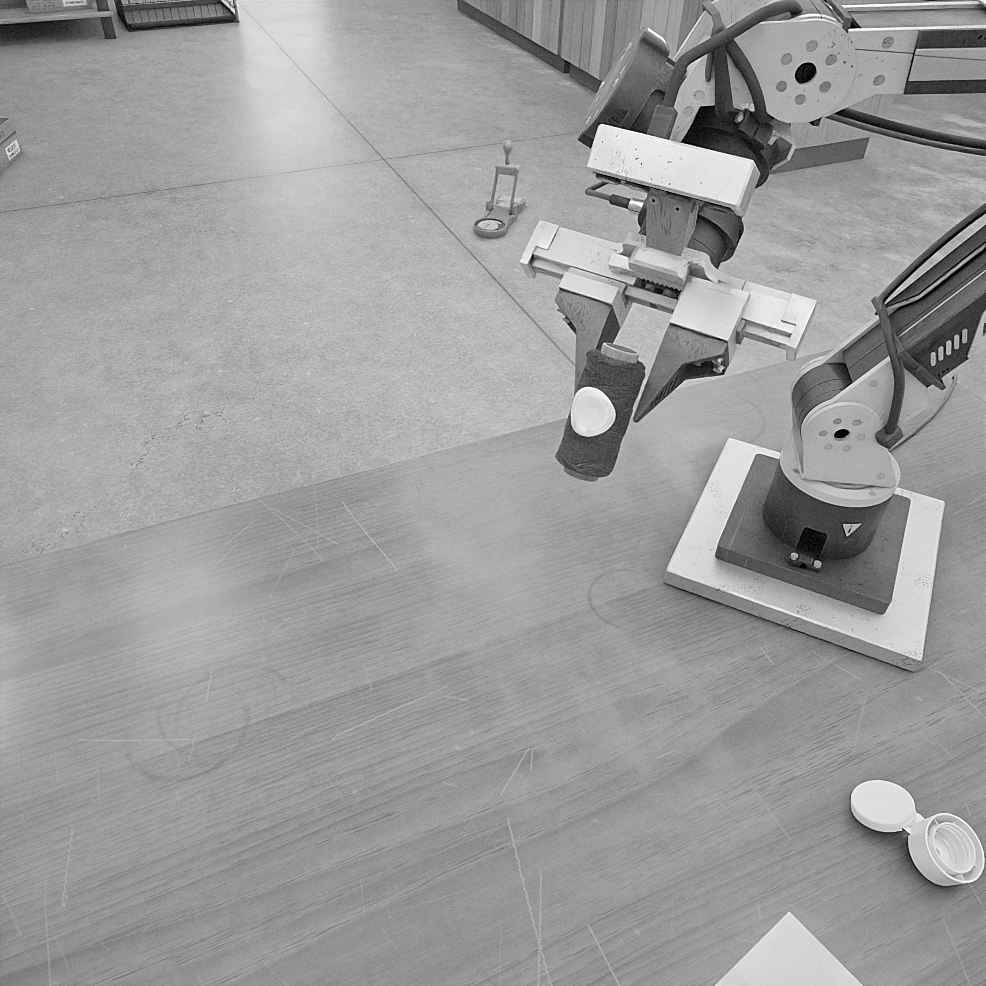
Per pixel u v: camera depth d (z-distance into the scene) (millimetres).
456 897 530
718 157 447
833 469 663
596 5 3717
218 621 687
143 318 2391
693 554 732
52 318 2379
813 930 520
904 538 753
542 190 3129
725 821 571
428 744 609
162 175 3145
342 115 3679
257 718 621
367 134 3515
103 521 1783
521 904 527
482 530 773
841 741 619
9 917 514
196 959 499
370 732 615
